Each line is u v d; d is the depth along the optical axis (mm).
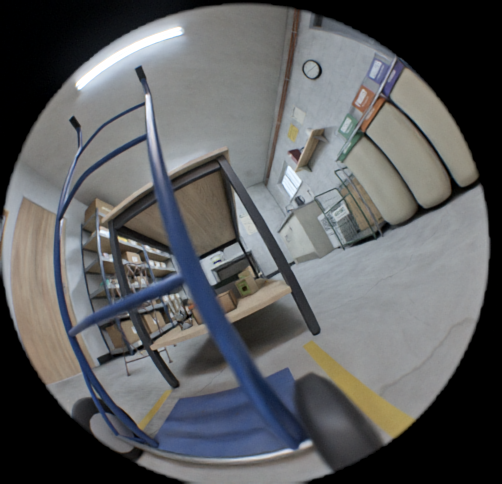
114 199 1976
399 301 269
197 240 1404
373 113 459
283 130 2067
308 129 1437
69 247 1050
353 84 537
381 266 565
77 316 823
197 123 1648
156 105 1045
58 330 440
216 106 1487
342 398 55
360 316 367
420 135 248
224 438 116
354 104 707
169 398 303
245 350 125
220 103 1459
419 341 105
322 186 2059
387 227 1109
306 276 1532
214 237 1567
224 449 81
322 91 916
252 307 460
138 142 191
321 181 2018
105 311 110
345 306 496
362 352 224
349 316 413
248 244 3806
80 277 1133
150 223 767
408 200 620
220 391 317
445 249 182
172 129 1536
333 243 2002
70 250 1060
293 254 3159
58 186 811
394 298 301
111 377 468
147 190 541
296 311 766
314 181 2176
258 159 3152
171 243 140
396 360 123
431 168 286
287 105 1557
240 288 806
